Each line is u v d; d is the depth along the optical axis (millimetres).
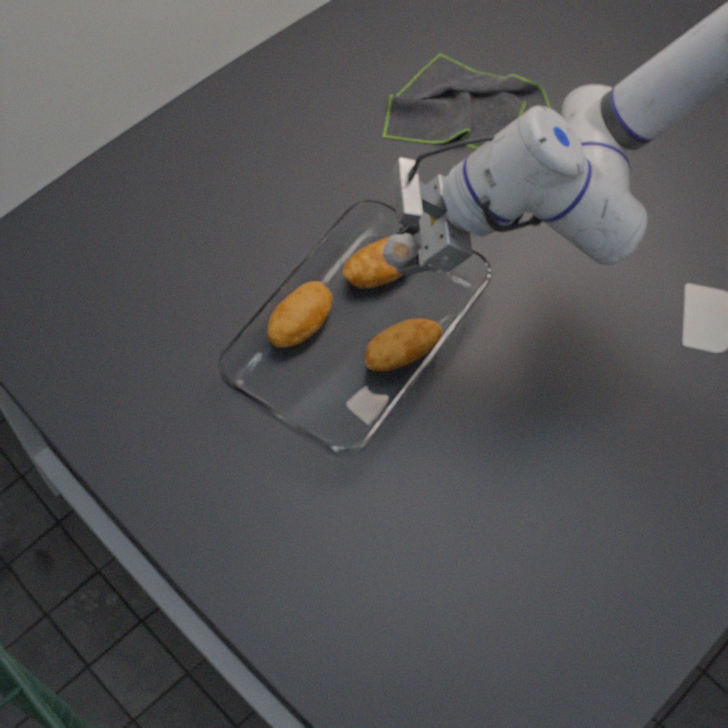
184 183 1735
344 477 1452
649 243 1669
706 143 1792
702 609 1343
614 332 1578
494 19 1960
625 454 1469
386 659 1315
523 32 1941
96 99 1696
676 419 1498
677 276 1635
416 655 1318
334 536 1406
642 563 1381
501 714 1275
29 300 1611
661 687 1288
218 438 1483
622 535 1403
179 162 1760
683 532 1404
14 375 1538
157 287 1622
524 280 1628
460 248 1336
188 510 1425
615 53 1914
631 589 1361
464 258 1353
